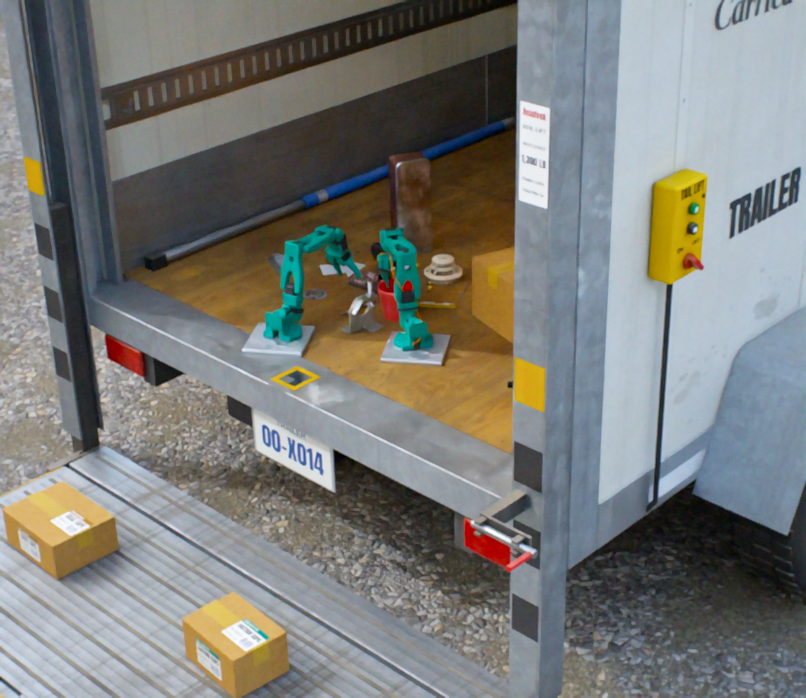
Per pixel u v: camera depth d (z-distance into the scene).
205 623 3.616
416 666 3.642
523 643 3.362
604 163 2.912
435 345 4.026
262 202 4.840
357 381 3.878
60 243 4.264
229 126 4.639
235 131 4.664
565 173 2.833
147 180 4.462
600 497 3.316
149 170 4.456
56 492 4.165
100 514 4.063
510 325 4.033
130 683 3.606
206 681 3.605
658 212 3.079
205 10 4.428
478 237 4.700
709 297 3.400
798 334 3.635
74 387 4.448
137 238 4.503
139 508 4.292
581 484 3.229
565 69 2.731
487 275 4.077
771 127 3.367
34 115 4.051
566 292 2.961
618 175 2.969
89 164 4.310
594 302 3.041
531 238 2.899
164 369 4.326
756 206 3.424
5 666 3.669
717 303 3.437
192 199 4.616
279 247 4.660
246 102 4.660
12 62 4.032
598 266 3.011
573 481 3.200
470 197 5.002
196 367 4.092
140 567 4.025
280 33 4.675
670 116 3.042
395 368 3.938
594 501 3.294
